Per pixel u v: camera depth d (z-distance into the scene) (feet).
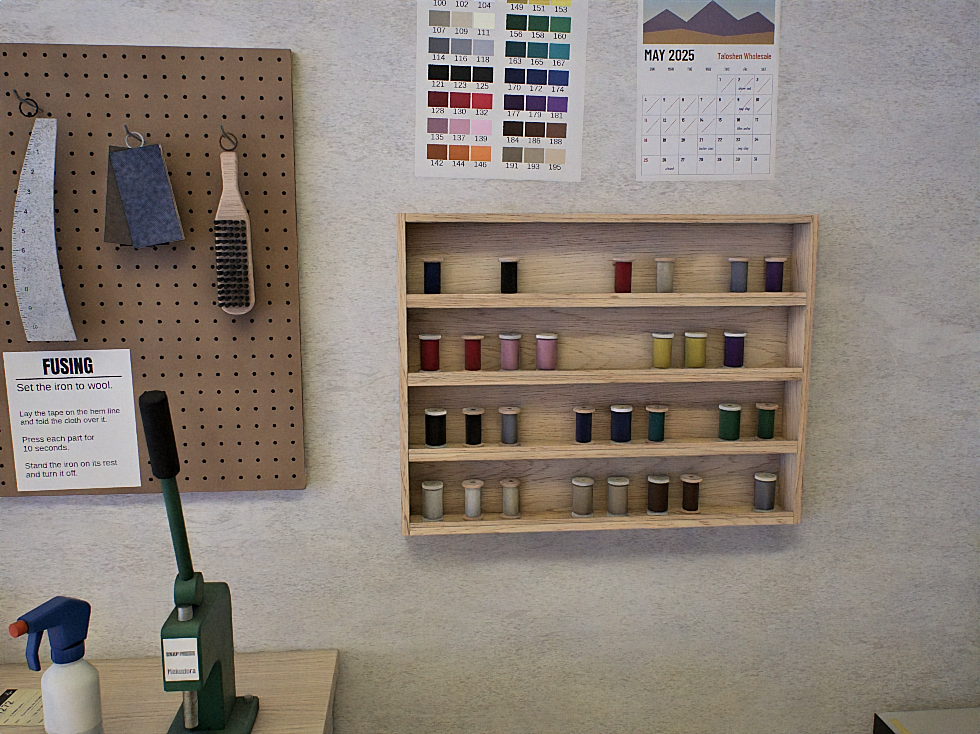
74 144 3.639
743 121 3.947
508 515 4.009
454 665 4.256
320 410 3.994
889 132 4.037
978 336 4.239
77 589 4.021
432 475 4.059
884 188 4.077
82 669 3.056
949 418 4.294
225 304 3.638
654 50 3.860
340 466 4.045
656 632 4.330
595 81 3.875
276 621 4.135
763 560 4.322
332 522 4.084
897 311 4.180
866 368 4.211
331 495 4.063
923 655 4.492
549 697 4.331
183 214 3.725
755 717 4.457
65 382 3.789
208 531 4.035
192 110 3.661
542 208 3.942
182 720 3.416
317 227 3.862
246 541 4.060
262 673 3.921
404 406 3.808
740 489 4.215
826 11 3.921
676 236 3.987
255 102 3.680
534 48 3.810
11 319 3.727
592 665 4.326
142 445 3.865
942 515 4.375
